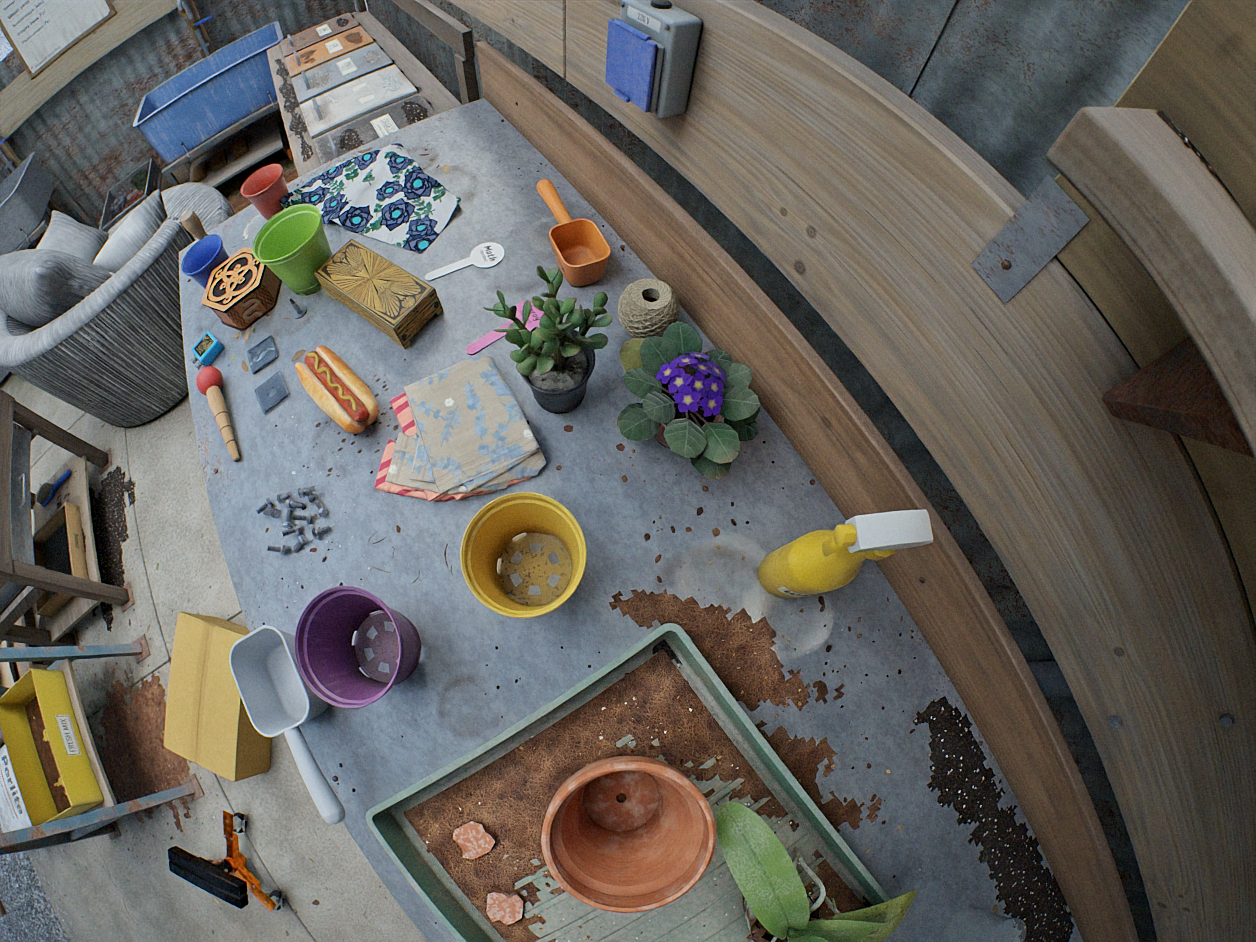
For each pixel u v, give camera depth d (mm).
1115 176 76
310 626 421
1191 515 206
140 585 1218
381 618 515
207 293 584
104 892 729
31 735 688
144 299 1034
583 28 512
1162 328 188
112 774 947
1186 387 137
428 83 1077
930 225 319
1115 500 269
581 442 609
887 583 575
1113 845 414
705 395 505
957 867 441
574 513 578
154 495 1334
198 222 622
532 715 453
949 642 506
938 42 280
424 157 783
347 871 1015
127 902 750
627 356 565
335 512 553
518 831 443
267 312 643
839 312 466
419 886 374
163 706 1091
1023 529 373
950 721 515
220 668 1018
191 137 1421
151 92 1267
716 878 438
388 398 610
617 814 456
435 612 526
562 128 675
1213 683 198
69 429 1369
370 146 795
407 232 710
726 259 551
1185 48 83
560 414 620
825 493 611
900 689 529
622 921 413
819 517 599
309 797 1084
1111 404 226
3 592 708
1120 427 246
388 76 1067
